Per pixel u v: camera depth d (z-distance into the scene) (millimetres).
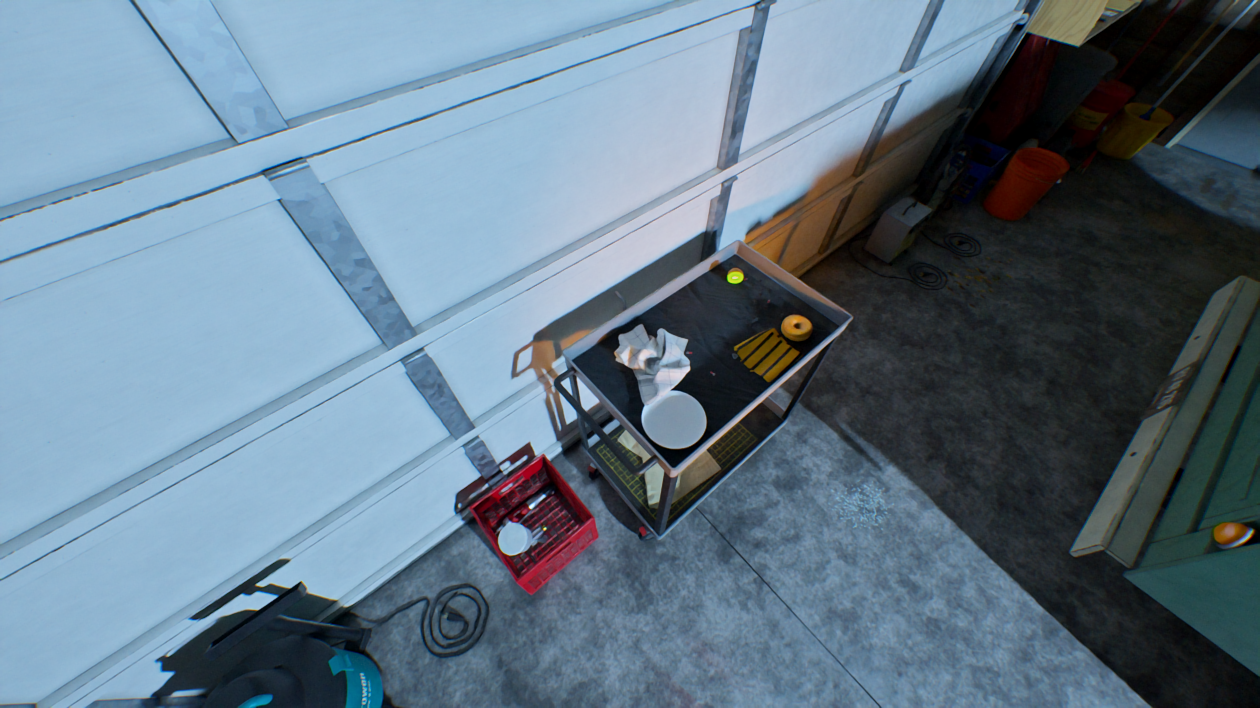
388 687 1560
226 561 1162
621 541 1845
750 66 1242
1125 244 2945
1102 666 1606
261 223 743
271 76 639
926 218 2659
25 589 867
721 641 1644
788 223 2099
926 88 2249
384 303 954
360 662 1433
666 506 1369
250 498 1085
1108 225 3058
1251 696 1559
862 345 2445
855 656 1620
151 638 1125
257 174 676
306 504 1223
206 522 1045
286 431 995
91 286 653
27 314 628
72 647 1019
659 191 1374
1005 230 3021
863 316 2567
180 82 585
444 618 1682
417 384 1170
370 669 1462
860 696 1552
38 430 721
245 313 814
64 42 508
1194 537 1200
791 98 1525
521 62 826
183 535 1026
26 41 492
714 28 1074
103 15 514
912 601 1724
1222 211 3156
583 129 1046
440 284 1056
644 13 945
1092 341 2470
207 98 589
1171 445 1514
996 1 2142
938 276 2760
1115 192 3280
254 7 587
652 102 1133
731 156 1454
